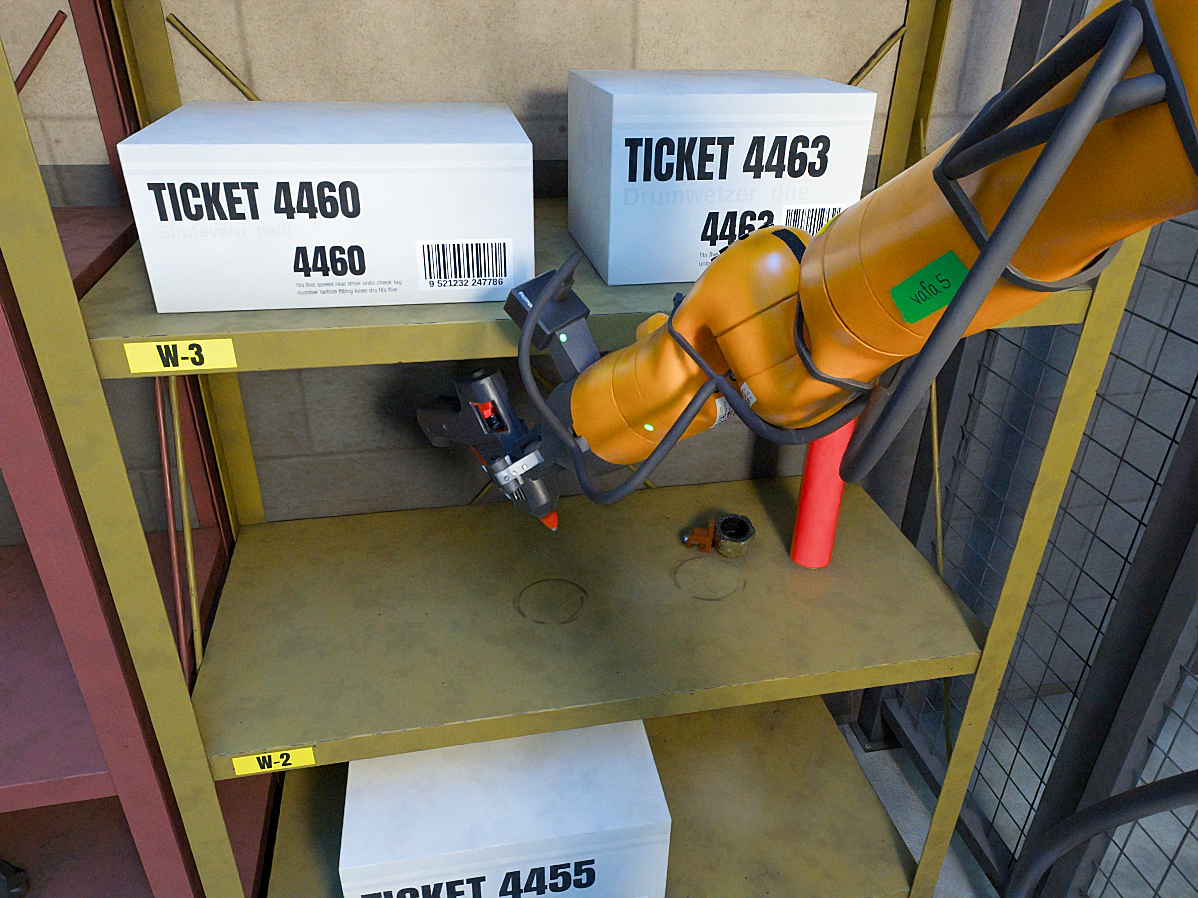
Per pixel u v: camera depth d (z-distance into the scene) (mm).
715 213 714
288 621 962
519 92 952
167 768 787
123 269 731
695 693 886
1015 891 296
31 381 607
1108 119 220
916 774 1483
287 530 1116
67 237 809
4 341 584
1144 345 1298
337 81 911
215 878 866
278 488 1122
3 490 1049
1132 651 926
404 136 640
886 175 1077
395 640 939
